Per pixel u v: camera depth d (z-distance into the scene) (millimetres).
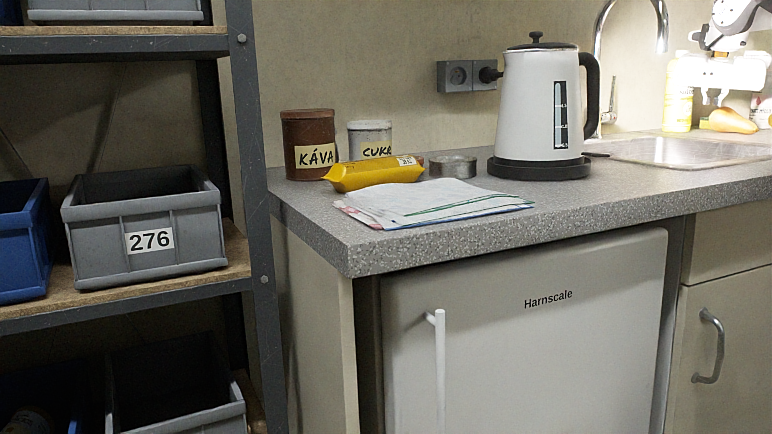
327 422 800
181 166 1043
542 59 914
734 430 1117
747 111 1659
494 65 1311
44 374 1018
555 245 839
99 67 1009
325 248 697
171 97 1070
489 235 703
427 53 1277
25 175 996
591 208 767
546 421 878
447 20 1281
